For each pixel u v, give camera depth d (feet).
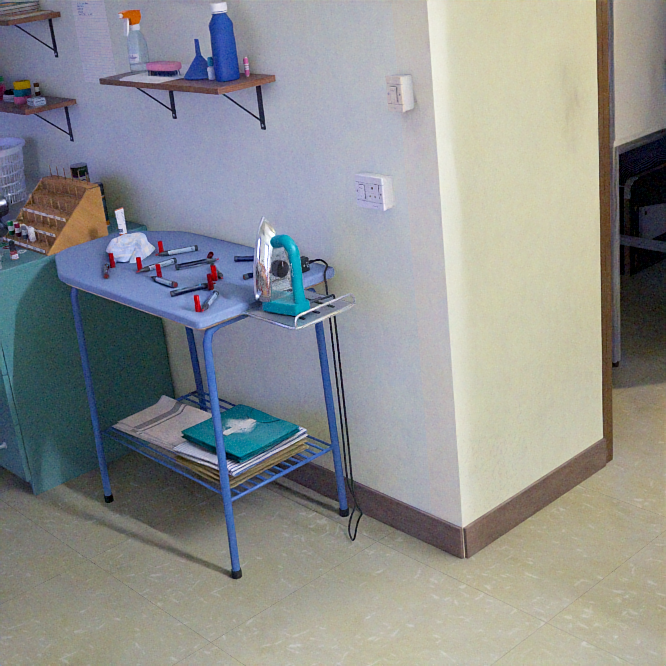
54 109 13.275
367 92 9.251
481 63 9.018
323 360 10.499
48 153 13.741
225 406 12.544
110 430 11.746
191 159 11.474
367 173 9.497
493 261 9.649
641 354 14.066
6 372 11.669
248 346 11.804
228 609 9.888
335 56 9.396
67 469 12.425
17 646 9.683
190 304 9.627
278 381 11.597
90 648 9.555
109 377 12.552
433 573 10.084
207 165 11.296
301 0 9.483
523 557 10.172
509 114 9.388
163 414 11.845
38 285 11.710
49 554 11.050
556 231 10.180
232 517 10.118
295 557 10.560
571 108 9.953
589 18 9.862
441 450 10.019
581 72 9.944
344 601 9.825
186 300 9.736
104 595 10.285
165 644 9.505
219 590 10.177
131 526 11.399
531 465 10.687
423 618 9.481
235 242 11.366
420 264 9.444
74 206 11.884
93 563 10.816
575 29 9.759
